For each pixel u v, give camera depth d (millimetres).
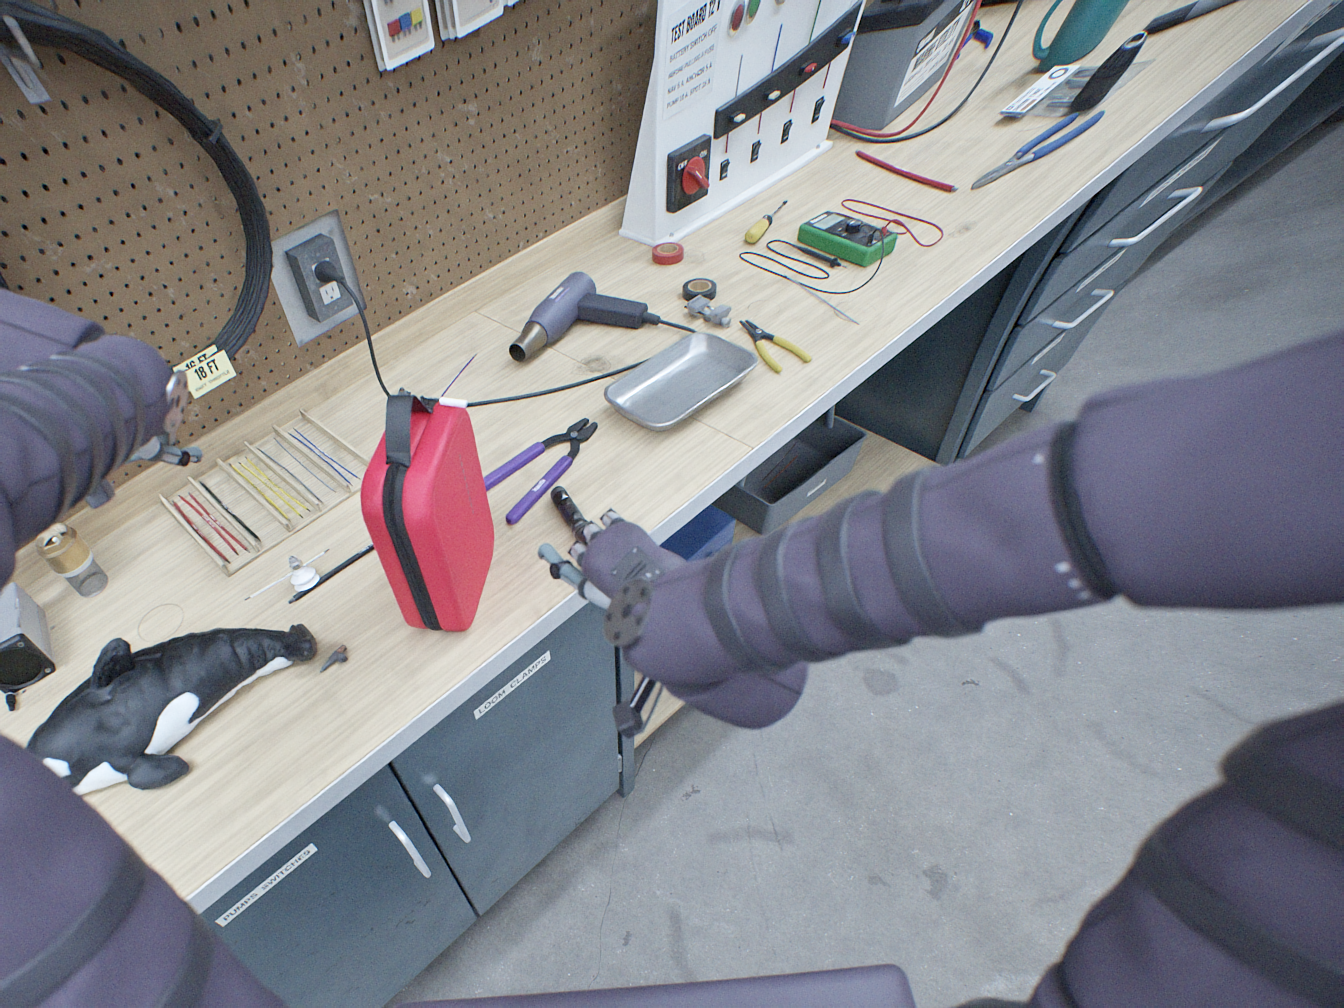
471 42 1162
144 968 290
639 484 1108
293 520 1166
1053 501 257
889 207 1485
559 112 1333
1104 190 1528
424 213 1279
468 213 1336
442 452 818
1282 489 220
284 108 1040
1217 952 270
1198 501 229
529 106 1287
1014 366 1854
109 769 897
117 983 280
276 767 911
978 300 1732
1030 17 1754
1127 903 295
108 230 984
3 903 251
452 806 1074
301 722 945
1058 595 272
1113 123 1459
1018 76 1646
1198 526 230
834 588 334
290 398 1312
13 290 956
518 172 1352
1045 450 264
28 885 257
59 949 263
